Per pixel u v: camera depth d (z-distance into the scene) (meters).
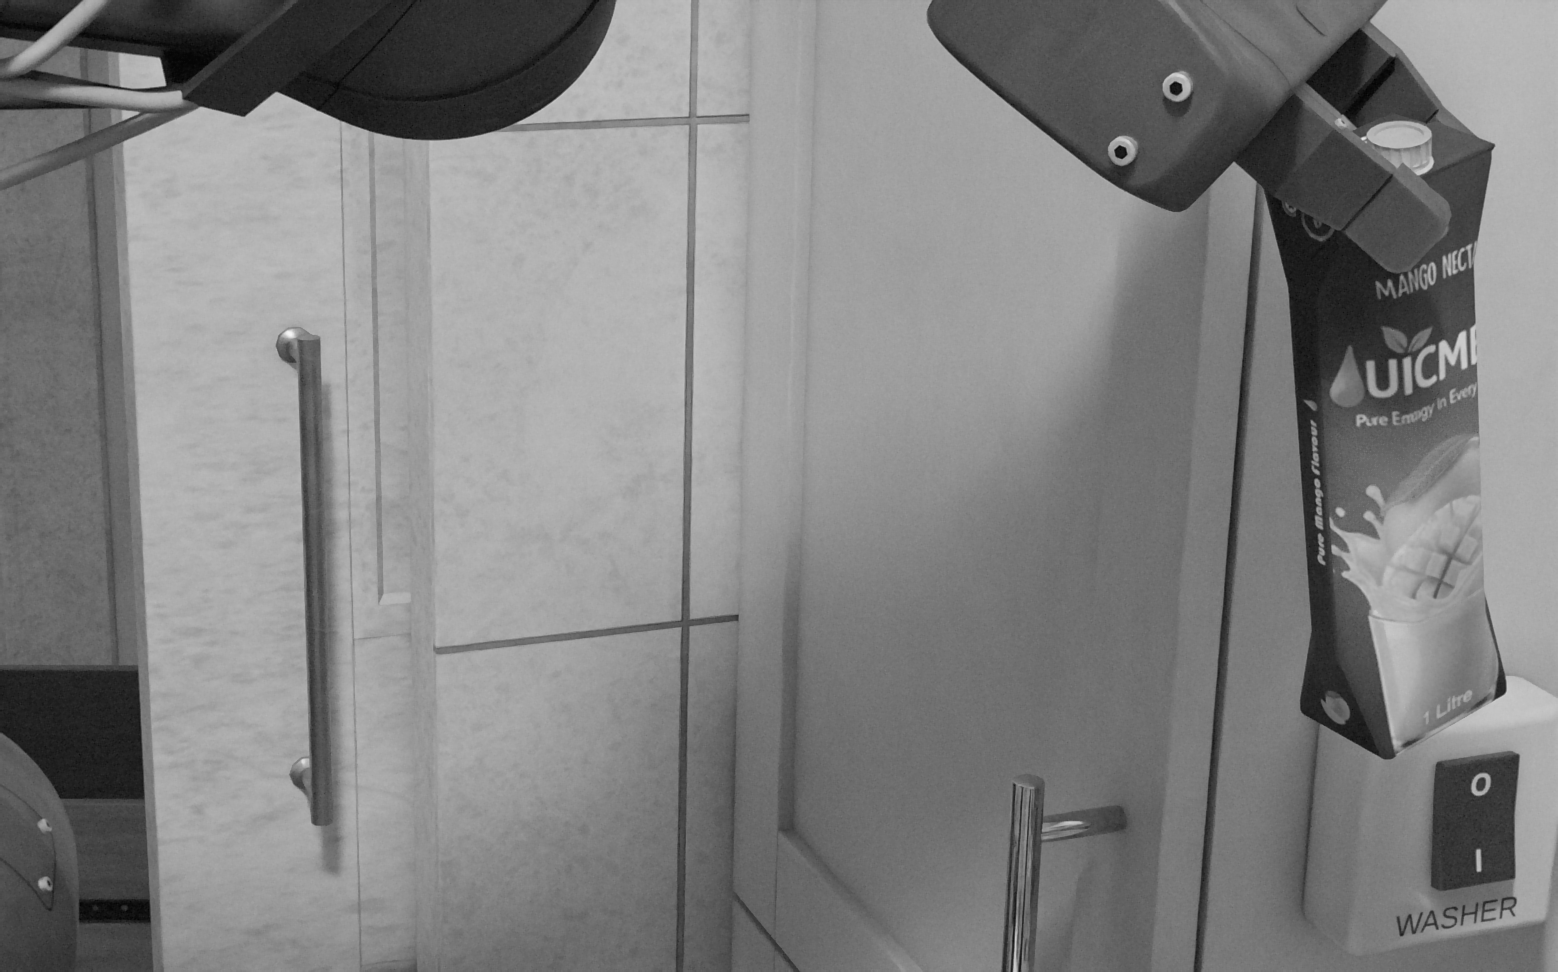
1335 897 0.939
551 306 1.247
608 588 1.300
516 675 1.295
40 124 2.722
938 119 1.074
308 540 1.258
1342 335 0.648
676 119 1.243
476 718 1.294
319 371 1.236
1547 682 0.978
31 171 0.696
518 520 1.272
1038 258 1.002
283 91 0.705
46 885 0.655
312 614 1.268
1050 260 0.993
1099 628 0.965
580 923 1.348
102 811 2.371
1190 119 0.557
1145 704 0.937
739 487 1.311
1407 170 0.614
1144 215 0.908
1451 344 0.655
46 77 0.677
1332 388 0.655
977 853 1.101
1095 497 0.976
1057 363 0.995
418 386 1.263
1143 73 0.558
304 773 1.323
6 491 2.822
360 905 1.366
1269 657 0.927
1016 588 1.045
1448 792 0.921
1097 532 0.977
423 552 1.283
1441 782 0.920
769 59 1.220
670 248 1.261
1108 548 0.953
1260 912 0.959
